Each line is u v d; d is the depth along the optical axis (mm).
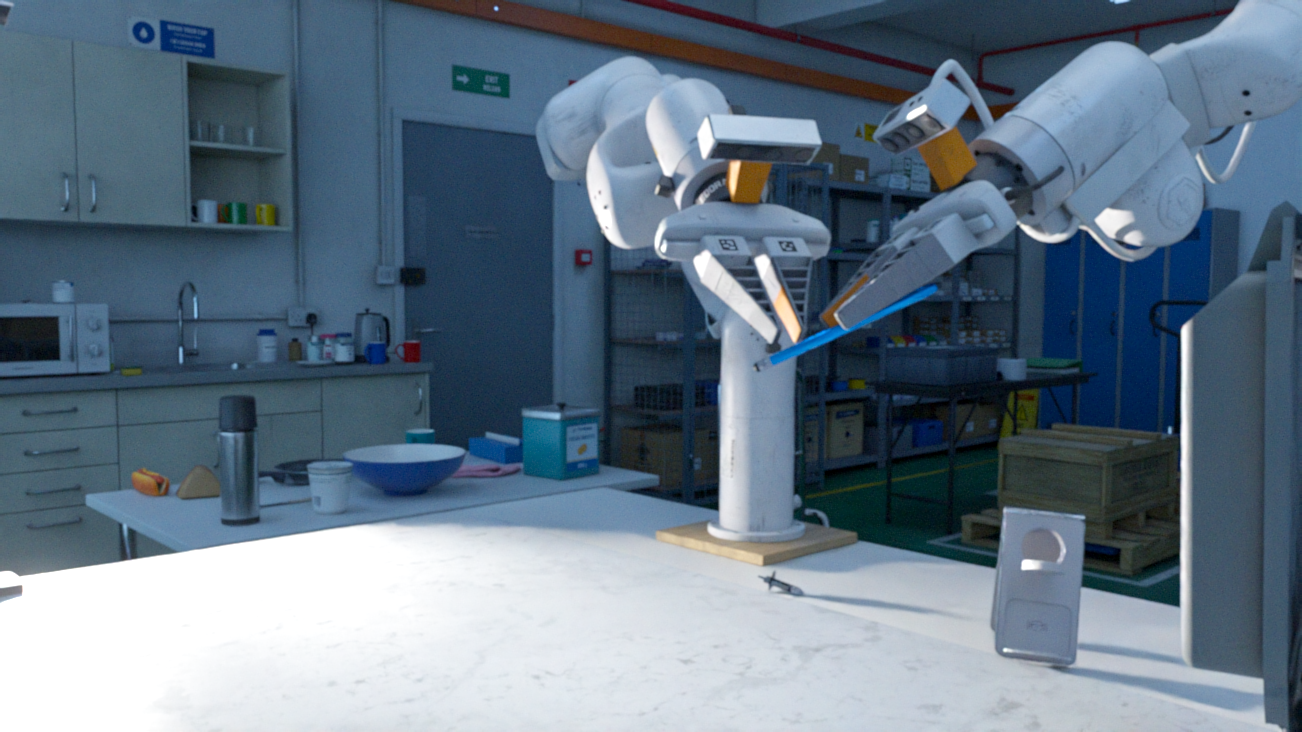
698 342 6185
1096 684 893
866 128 7897
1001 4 7382
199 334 4751
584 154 1194
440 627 1037
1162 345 7454
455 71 5541
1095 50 772
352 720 812
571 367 6173
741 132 800
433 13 5438
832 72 7598
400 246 5376
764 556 1281
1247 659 503
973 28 8052
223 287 4810
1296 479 554
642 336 6529
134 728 796
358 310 5258
